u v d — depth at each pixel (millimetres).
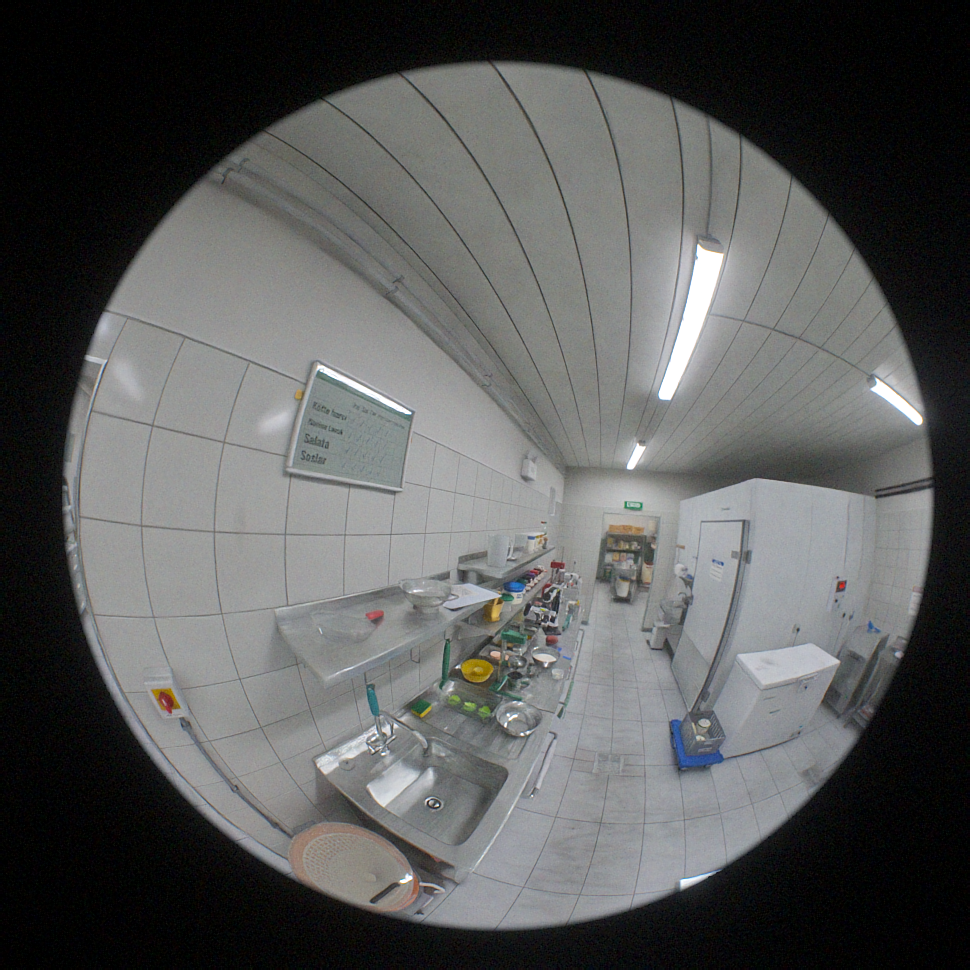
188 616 192
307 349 459
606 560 7253
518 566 1404
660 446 2550
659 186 197
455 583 1129
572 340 1151
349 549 674
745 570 1361
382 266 550
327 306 466
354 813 299
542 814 612
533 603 1936
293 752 302
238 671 272
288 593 470
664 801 460
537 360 1405
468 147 184
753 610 1205
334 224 314
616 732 1359
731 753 550
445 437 1108
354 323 572
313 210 229
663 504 3656
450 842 242
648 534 7113
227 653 262
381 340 688
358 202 324
